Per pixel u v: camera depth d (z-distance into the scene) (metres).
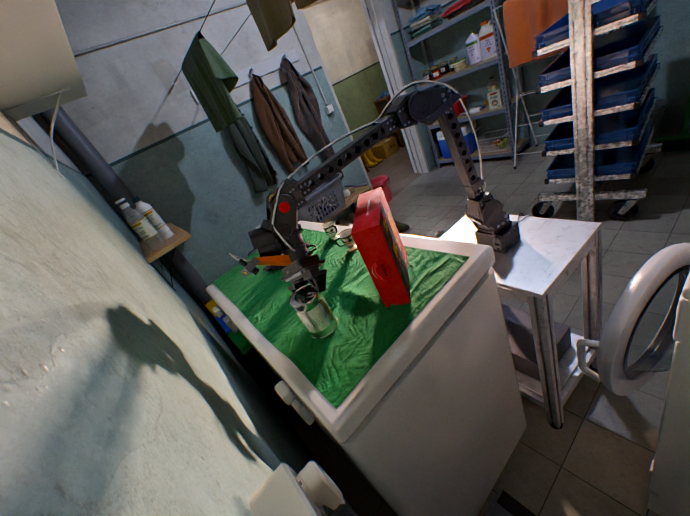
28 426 0.130
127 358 0.284
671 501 0.746
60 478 0.125
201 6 2.038
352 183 3.031
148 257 1.229
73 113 1.757
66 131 1.656
